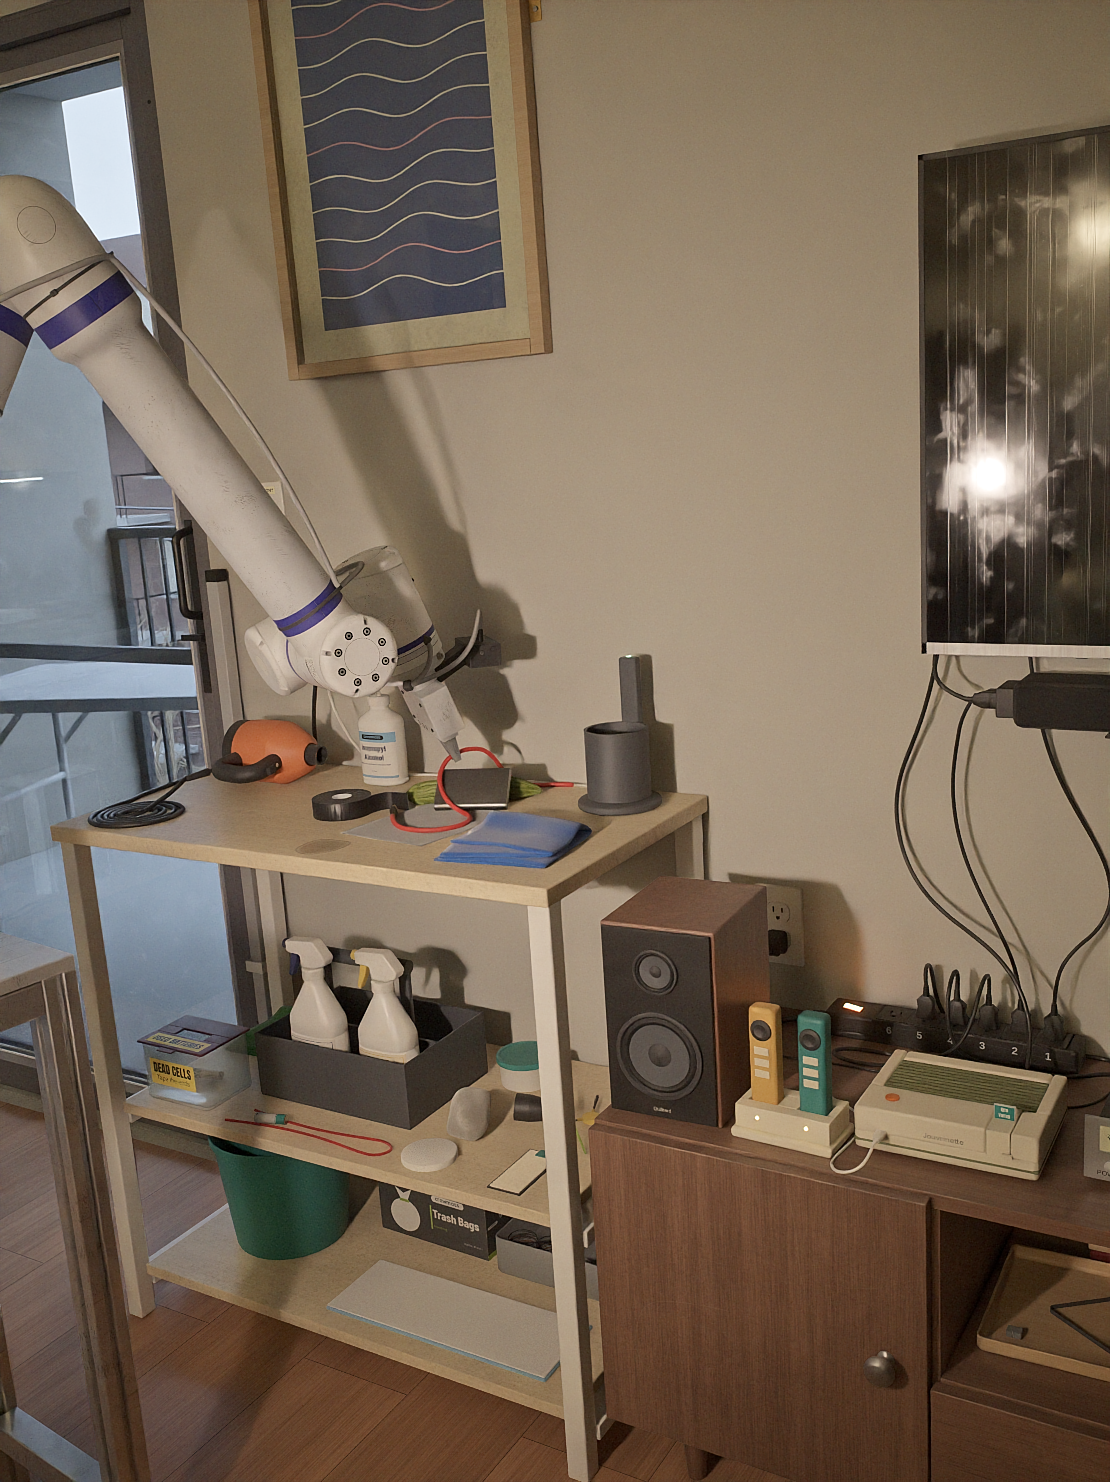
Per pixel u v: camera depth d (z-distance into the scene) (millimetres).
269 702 2361
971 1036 1778
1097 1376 1512
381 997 2011
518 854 1702
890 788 1836
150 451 1571
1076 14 1532
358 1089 2024
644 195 1828
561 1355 1768
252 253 2171
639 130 1812
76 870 2041
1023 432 1575
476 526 2073
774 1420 1634
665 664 1964
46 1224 2494
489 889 1650
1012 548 1609
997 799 1767
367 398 2122
